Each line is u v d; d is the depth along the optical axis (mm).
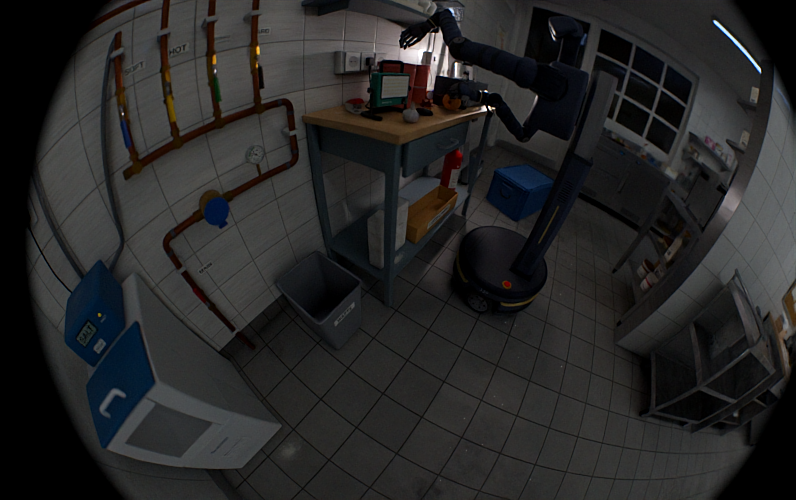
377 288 1284
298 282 919
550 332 1155
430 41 1123
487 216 1942
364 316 1141
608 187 2205
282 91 612
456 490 542
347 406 790
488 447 695
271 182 764
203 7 189
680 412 469
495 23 1709
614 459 511
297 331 1011
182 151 396
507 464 624
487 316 1219
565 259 1647
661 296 800
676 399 444
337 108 826
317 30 565
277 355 892
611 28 1454
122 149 200
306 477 503
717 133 1026
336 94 827
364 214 1448
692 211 727
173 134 316
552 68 459
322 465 565
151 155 278
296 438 628
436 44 1187
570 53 535
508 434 737
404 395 866
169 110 260
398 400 845
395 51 955
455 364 999
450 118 826
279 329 995
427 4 714
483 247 1247
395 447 683
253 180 634
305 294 984
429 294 1295
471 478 584
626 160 1901
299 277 916
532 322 1203
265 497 359
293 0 406
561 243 1797
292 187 869
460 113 943
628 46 1475
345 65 724
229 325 710
